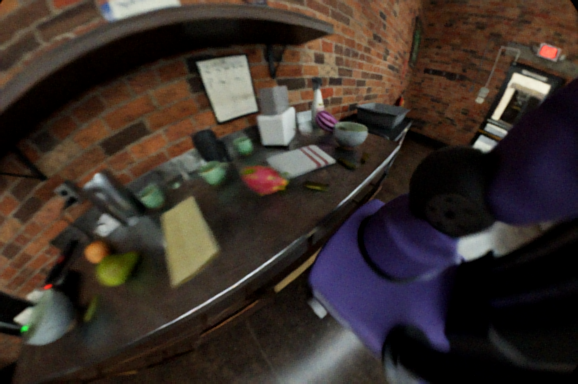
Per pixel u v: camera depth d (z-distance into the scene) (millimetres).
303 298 771
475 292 84
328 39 547
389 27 699
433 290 136
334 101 879
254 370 443
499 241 572
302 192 321
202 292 168
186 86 361
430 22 958
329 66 670
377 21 603
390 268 161
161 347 191
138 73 236
